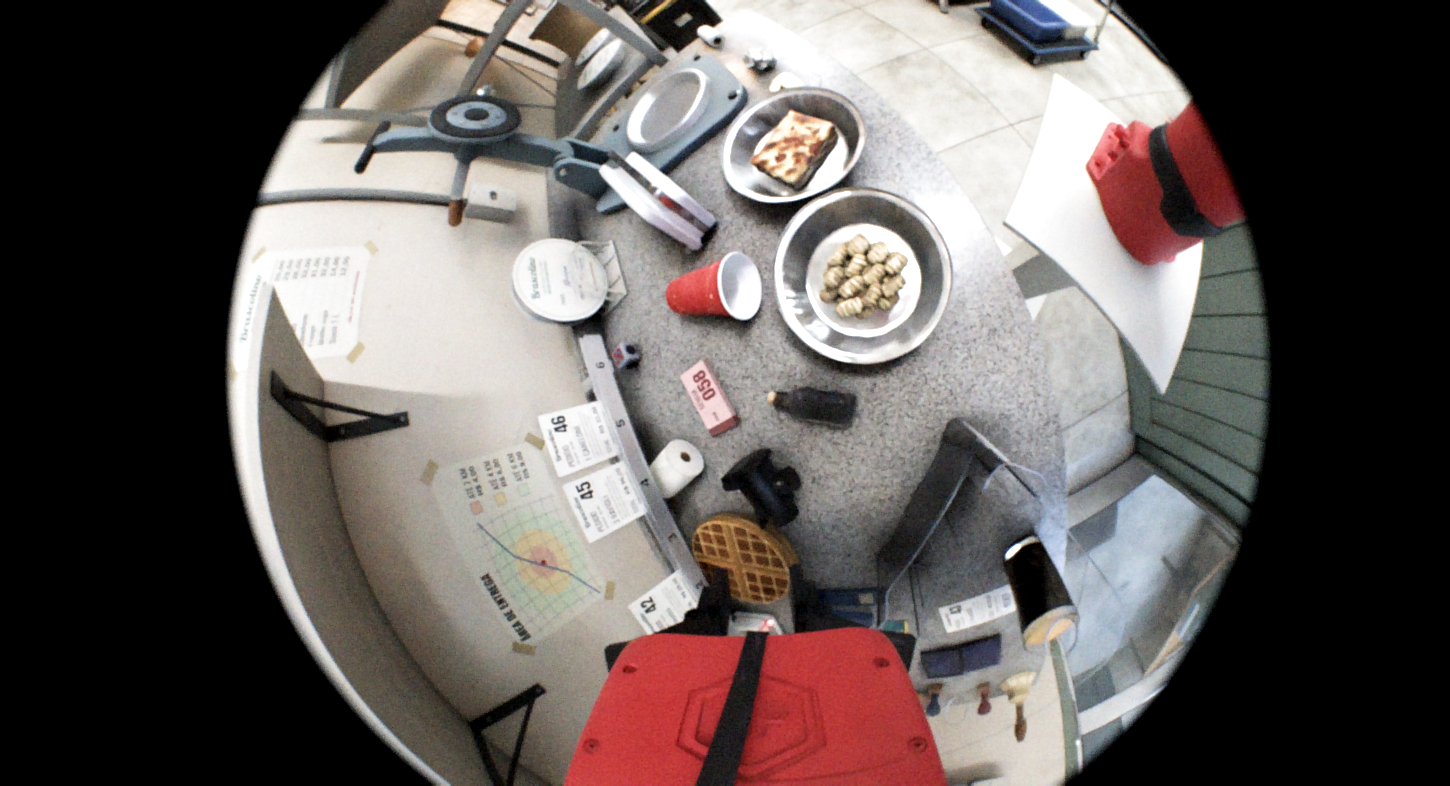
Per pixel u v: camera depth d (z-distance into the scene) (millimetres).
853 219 286
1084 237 158
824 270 302
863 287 280
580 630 296
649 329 453
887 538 312
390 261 214
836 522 343
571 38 412
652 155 393
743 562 375
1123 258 129
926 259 252
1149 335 118
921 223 231
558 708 170
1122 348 545
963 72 650
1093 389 650
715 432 399
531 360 445
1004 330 231
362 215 142
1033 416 220
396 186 201
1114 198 106
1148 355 121
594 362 361
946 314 261
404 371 230
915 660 289
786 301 305
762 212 343
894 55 786
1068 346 710
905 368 289
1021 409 228
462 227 355
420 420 239
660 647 70
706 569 415
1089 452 660
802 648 69
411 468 204
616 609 367
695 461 413
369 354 176
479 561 235
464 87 191
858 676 52
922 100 810
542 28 329
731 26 308
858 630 74
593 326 496
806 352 340
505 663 168
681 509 471
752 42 299
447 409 284
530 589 275
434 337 287
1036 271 380
